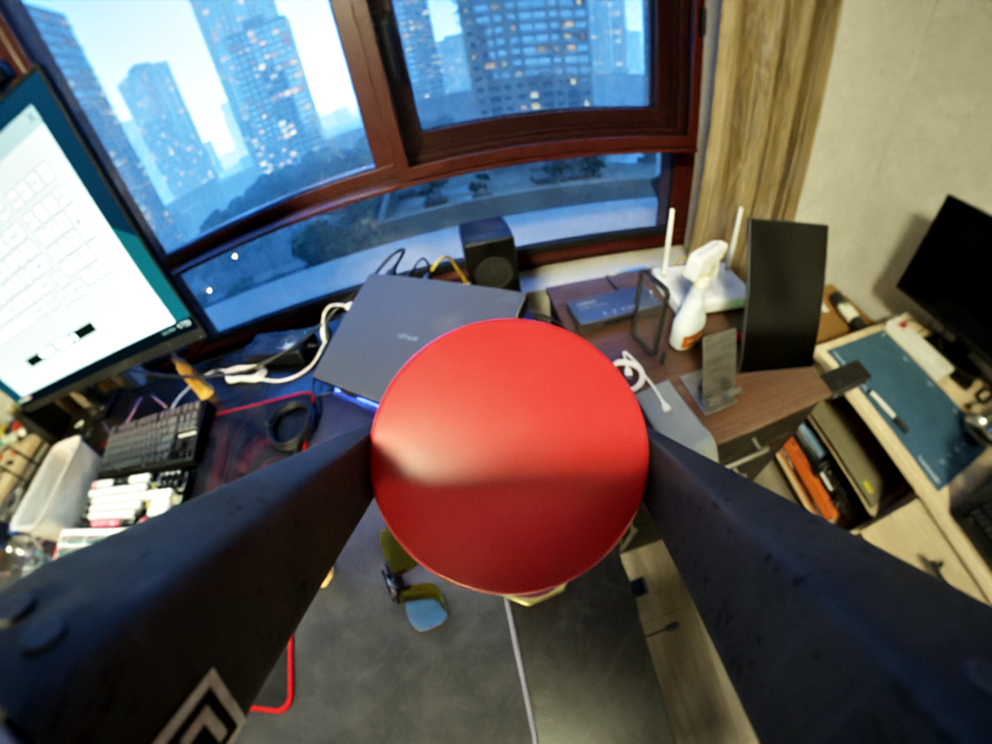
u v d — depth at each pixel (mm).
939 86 416
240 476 483
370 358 553
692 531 60
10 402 740
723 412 493
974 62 314
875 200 757
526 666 287
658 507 78
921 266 587
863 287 913
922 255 576
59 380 415
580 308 665
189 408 550
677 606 832
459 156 656
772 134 577
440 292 571
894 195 679
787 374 513
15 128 166
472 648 304
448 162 660
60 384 422
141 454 499
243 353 722
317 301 909
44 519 345
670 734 211
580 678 269
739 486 56
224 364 708
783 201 687
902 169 620
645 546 984
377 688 277
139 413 647
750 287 453
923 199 587
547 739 230
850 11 389
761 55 443
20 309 302
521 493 85
